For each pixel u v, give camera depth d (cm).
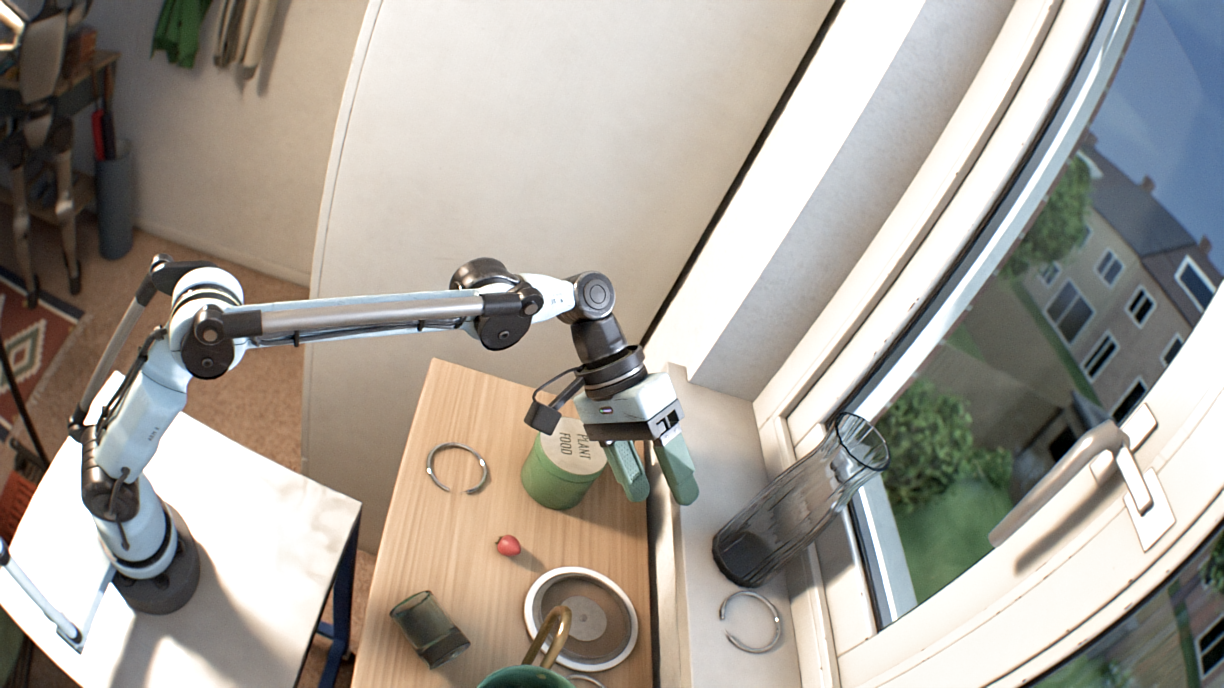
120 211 161.6
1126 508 25.7
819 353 70.6
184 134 165.7
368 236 87.8
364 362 104.4
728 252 80.6
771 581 60.5
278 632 58.4
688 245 89.4
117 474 39.6
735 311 73.2
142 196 179.6
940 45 50.0
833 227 65.3
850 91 59.2
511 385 82.5
